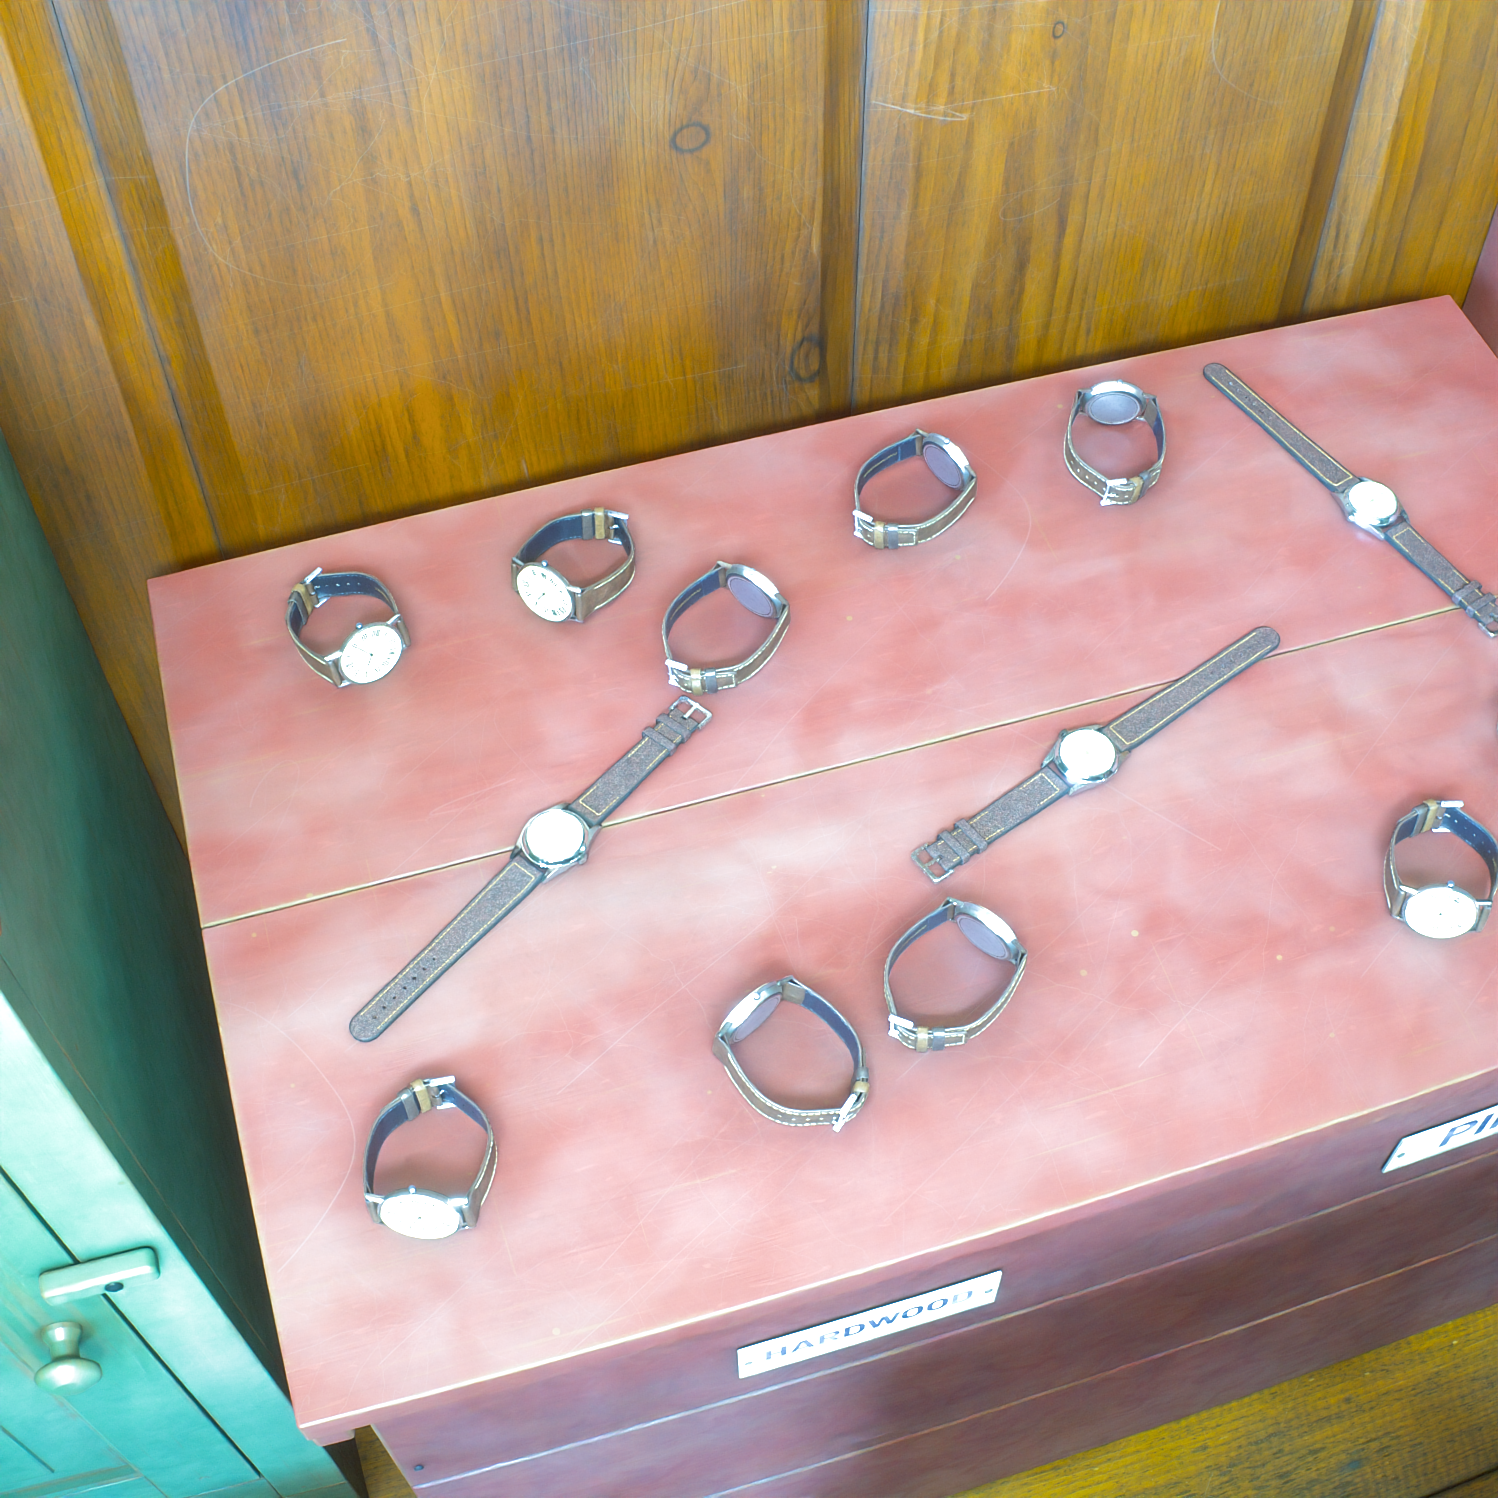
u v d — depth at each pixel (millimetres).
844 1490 1203
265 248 951
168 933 1148
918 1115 862
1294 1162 948
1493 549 1056
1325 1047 881
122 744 1154
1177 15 1004
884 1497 1253
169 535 1085
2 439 977
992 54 992
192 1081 1090
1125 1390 1216
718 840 944
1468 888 930
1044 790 958
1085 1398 1199
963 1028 866
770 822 950
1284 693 997
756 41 943
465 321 1030
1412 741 980
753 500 1070
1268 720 987
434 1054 878
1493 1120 995
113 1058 877
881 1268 824
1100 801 958
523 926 916
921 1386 1061
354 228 959
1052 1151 852
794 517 1063
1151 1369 1192
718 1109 864
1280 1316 1190
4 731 818
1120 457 1091
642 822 950
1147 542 1055
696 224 1026
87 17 823
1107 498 1067
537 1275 818
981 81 1004
